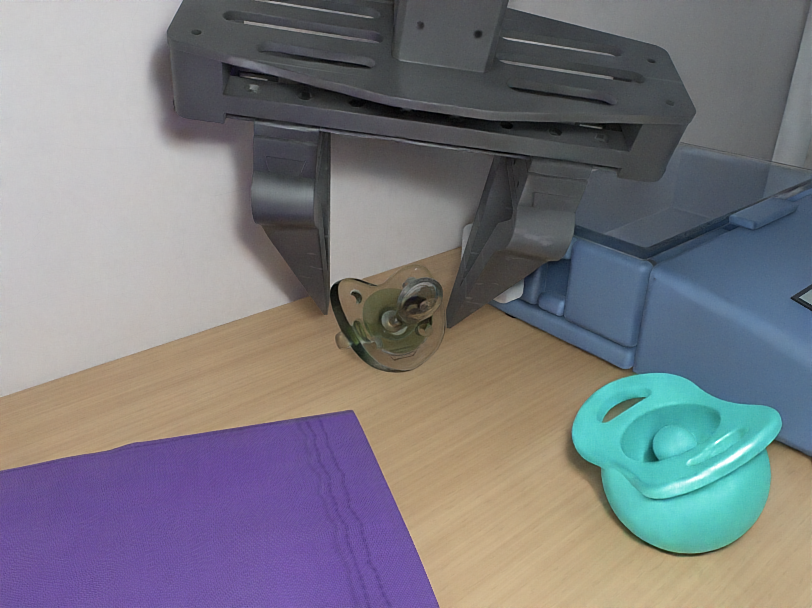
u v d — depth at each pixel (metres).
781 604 0.183
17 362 0.266
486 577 0.189
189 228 0.293
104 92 0.253
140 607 0.176
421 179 0.369
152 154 0.272
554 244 0.224
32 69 0.235
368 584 0.184
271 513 0.207
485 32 0.189
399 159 0.355
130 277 0.283
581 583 0.188
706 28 0.499
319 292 0.265
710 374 0.246
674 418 0.212
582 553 0.197
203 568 0.188
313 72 0.184
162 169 0.276
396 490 0.220
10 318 0.259
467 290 0.263
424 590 0.182
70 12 0.237
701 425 0.211
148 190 0.276
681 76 0.500
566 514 0.211
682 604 0.182
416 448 0.238
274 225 0.228
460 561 0.194
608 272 0.268
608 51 0.224
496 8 0.184
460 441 0.242
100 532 0.199
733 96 0.560
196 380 0.275
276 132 0.205
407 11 0.185
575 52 0.215
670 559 0.196
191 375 0.278
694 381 0.252
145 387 0.270
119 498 0.212
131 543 0.196
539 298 0.300
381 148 0.345
